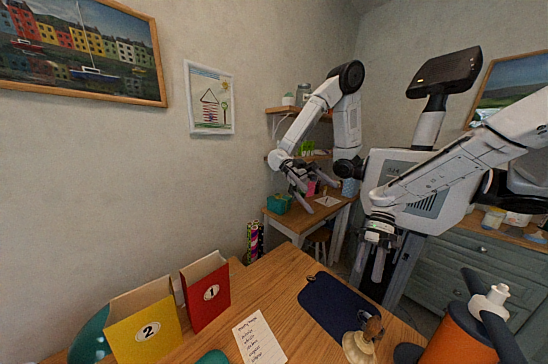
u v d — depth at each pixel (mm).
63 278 573
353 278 971
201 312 417
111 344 299
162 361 372
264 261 676
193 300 388
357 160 700
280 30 916
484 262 873
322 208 1195
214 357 377
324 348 404
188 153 750
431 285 1063
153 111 623
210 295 424
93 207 578
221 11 692
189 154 754
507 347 212
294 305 504
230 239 1069
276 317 469
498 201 438
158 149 666
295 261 681
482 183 450
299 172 484
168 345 379
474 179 464
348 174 702
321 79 1291
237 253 1150
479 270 893
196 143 763
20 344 543
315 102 547
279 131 1120
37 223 501
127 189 631
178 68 642
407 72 1271
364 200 681
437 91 477
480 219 970
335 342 417
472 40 1017
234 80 809
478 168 314
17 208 469
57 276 561
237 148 924
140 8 531
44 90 436
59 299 580
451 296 997
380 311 496
